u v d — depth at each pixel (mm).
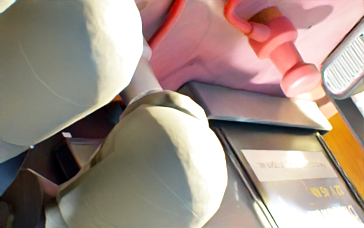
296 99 648
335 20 533
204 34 447
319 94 669
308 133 643
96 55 62
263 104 571
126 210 70
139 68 370
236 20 425
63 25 61
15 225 75
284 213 500
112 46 63
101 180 71
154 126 71
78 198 72
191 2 405
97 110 403
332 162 643
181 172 70
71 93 64
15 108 64
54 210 73
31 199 75
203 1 410
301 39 532
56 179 338
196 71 488
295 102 635
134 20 66
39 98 63
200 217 72
